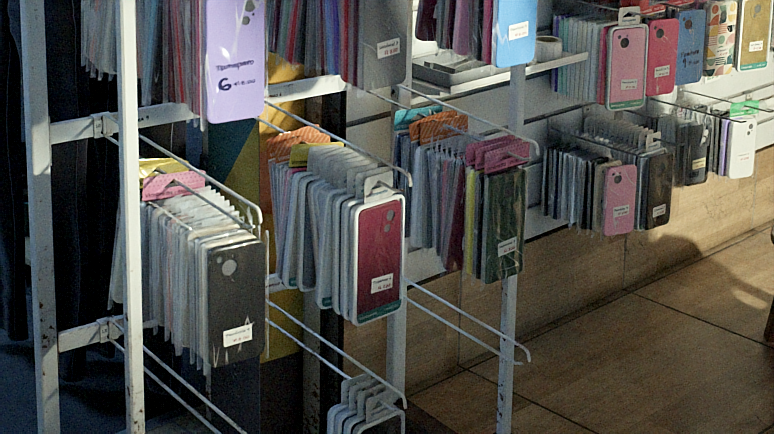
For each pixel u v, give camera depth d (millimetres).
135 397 1839
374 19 1855
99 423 2642
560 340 3044
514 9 2006
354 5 1858
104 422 2647
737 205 3643
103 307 2795
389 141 2647
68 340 2112
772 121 3700
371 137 2610
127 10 1723
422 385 2828
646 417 2728
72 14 2491
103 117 2070
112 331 2155
